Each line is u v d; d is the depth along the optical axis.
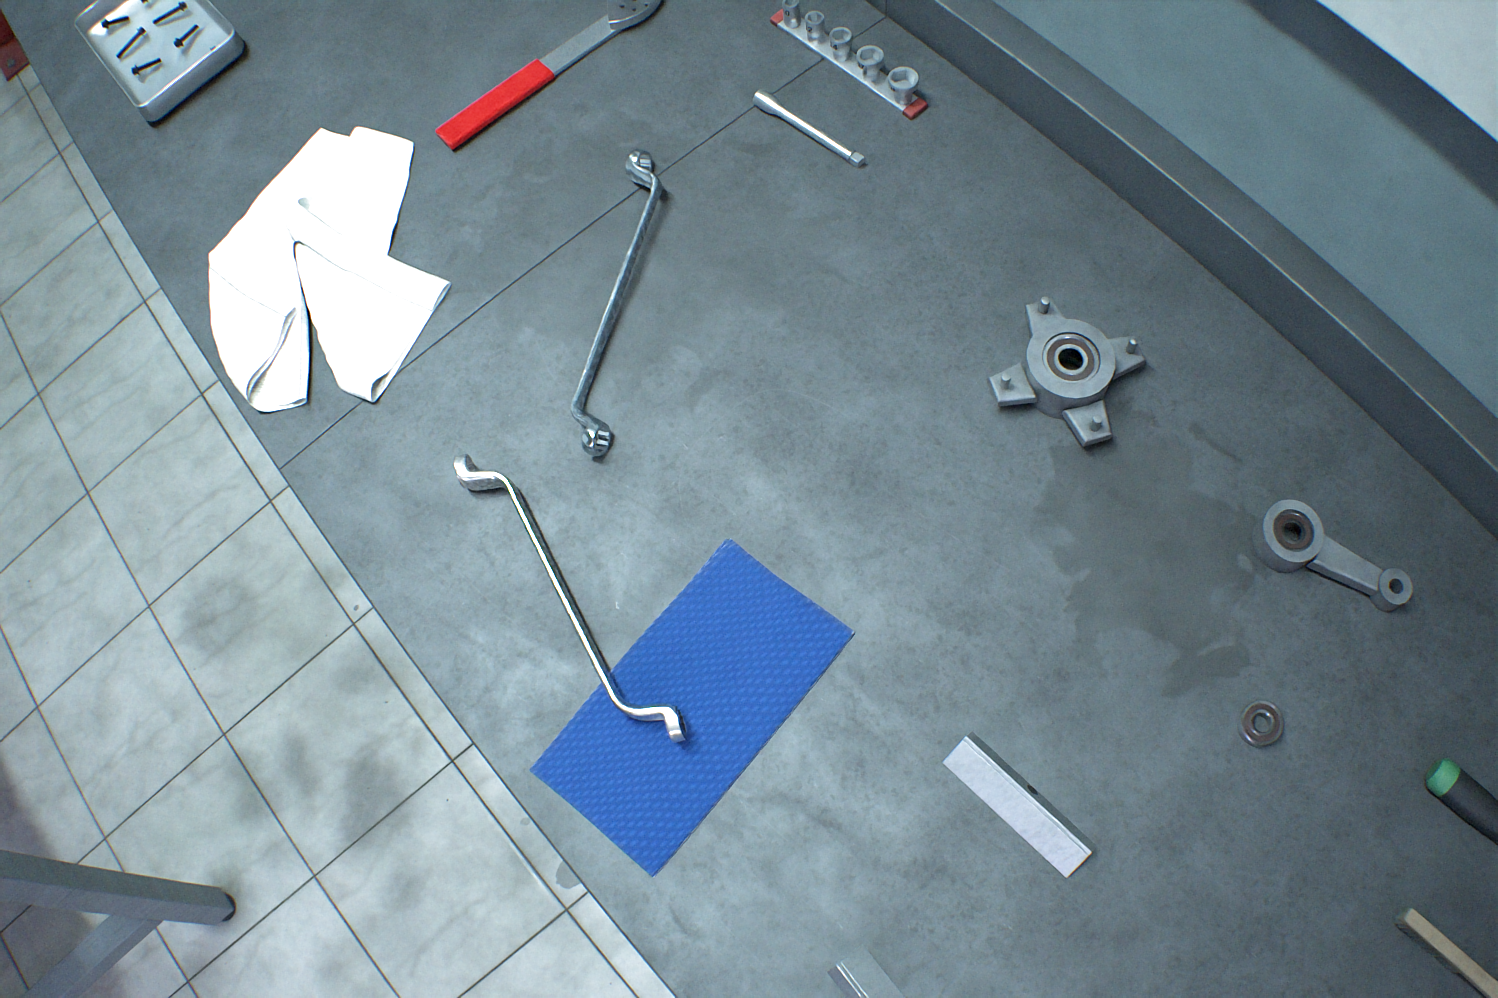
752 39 1.104
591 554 0.919
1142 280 0.969
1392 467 0.888
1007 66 1.002
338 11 1.179
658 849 0.829
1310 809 0.797
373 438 0.974
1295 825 0.794
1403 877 0.770
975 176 1.022
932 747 0.841
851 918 0.801
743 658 0.876
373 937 1.682
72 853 1.760
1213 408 0.921
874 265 0.995
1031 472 0.913
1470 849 0.770
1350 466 0.892
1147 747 0.827
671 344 0.982
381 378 0.994
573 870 0.829
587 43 1.111
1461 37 0.591
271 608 1.897
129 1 1.220
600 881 0.825
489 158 1.076
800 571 0.900
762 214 1.024
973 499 0.909
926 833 0.819
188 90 1.137
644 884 0.822
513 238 1.038
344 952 1.675
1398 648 0.834
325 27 1.172
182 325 2.134
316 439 0.981
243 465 2.004
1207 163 0.927
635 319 0.994
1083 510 0.898
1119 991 0.764
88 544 1.975
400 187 1.069
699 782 0.844
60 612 1.929
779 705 0.861
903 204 1.016
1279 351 0.935
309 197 1.045
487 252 1.035
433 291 1.014
